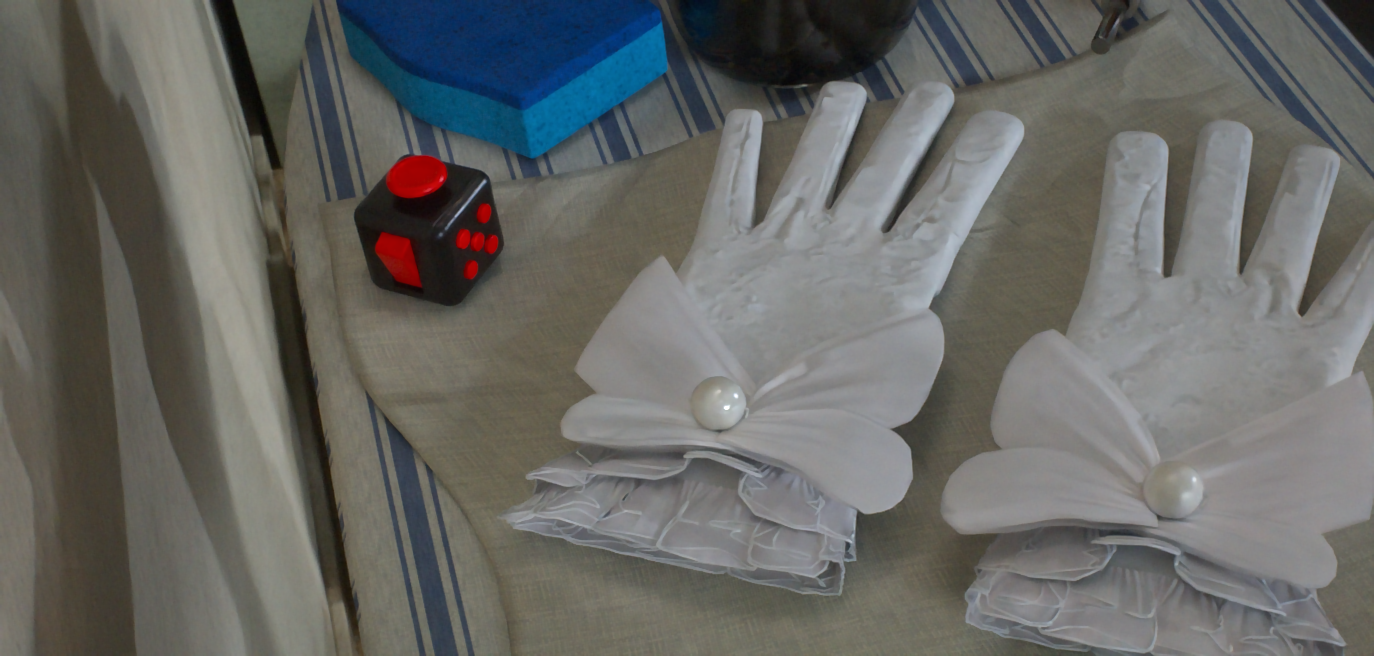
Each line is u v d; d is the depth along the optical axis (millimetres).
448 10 699
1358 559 527
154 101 1252
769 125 679
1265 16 699
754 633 529
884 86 691
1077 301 606
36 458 643
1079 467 524
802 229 622
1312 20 695
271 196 2006
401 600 549
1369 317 576
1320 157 628
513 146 677
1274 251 597
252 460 1310
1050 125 666
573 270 638
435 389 604
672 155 671
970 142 648
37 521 622
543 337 617
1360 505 514
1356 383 544
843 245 616
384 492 578
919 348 567
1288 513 513
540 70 667
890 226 638
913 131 655
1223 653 490
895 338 570
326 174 686
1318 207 612
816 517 534
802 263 607
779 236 622
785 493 540
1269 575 497
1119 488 519
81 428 734
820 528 532
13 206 708
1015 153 658
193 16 1728
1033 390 551
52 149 821
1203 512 513
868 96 688
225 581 1029
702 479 549
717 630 531
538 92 662
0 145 712
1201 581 504
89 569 684
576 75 671
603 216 654
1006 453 531
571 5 693
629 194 660
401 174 616
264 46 2008
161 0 1466
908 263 606
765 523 534
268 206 1994
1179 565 507
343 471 588
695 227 645
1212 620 498
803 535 531
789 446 538
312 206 675
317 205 672
